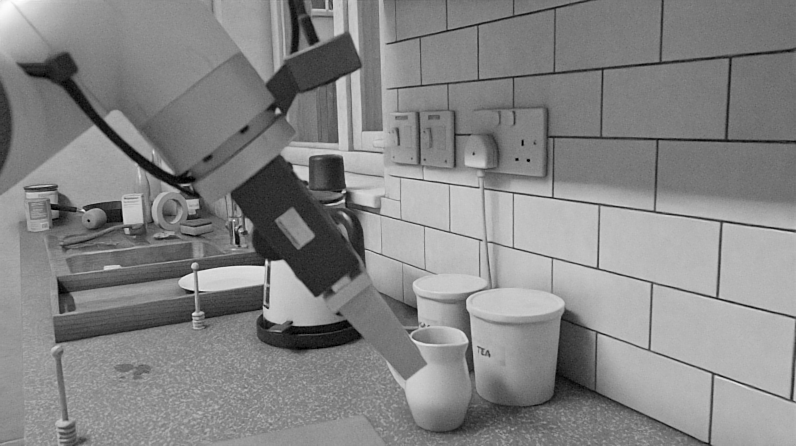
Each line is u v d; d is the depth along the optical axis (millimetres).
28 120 283
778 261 584
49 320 1169
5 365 2404
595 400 779
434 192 1064
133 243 1882
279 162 385
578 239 795
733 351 631
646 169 697
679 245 671
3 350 2395
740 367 626
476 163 902
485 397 789
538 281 866
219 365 930
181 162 380
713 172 630
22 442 2451
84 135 2432
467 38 945
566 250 815
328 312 992
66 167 2417
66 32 340
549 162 825
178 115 365
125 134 2499
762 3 572
